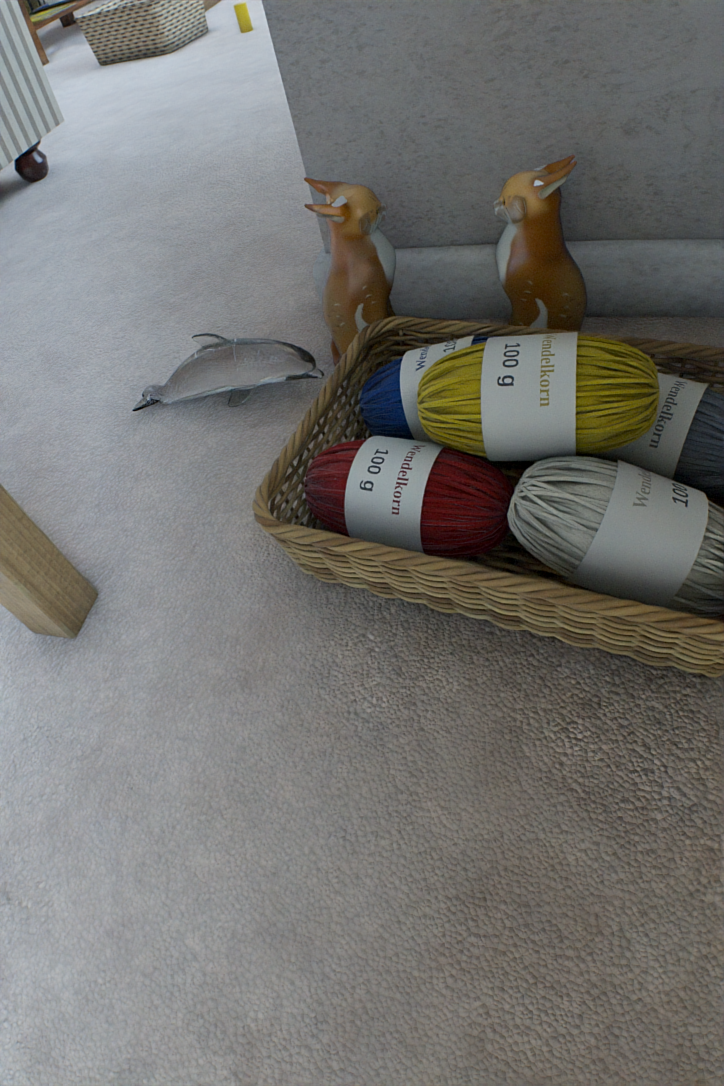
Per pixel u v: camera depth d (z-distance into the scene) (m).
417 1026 0.305
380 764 0.397
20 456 0.665
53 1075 0.311
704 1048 0.274
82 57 2.134
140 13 1.738
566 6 0.443
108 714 0.453
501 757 0.386
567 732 0.388
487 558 0.471
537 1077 0.281
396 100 0.528
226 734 0.428
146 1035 0.321
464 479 0.417
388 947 0.332
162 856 0.383
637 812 0.351
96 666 0.481
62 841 0.399
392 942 0.333
